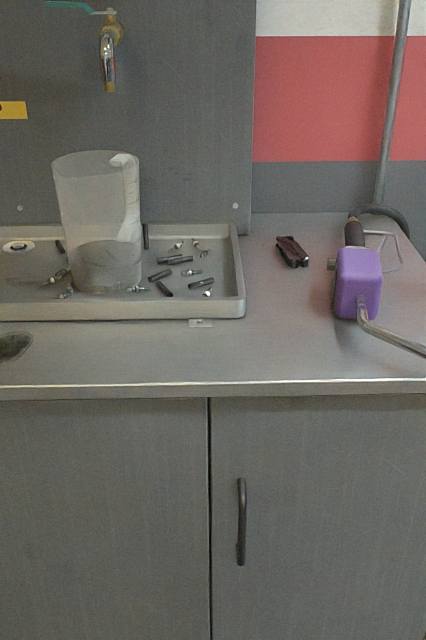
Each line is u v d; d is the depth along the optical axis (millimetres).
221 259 1126
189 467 904
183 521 961
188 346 892
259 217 1320
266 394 829
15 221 1201
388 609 1088
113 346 892
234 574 1028
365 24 1177
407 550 1009
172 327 936
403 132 1283
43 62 1057
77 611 1067
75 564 1005
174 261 1104
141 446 881
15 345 893
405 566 1030
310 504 949
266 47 1193
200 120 1113
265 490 931
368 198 1354
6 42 1040
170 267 1098
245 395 830
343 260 953
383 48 1199
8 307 933
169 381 819
